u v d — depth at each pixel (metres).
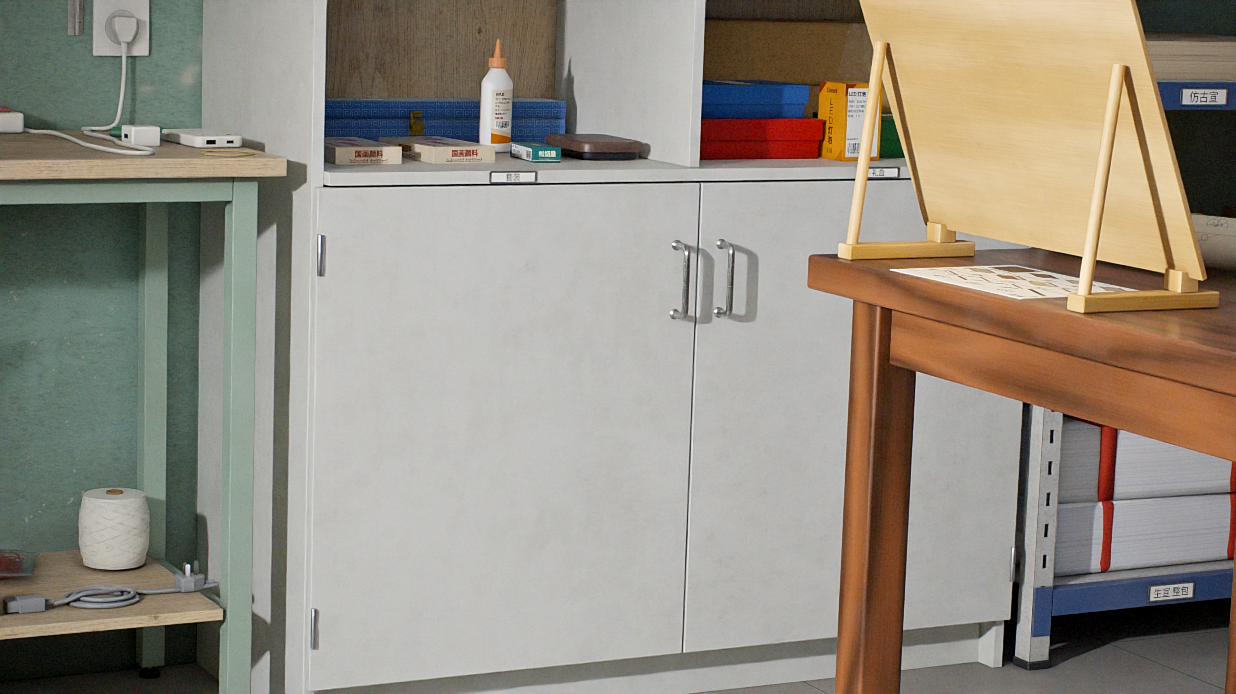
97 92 4.000
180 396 4.129
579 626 3.952
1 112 3.875
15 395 4.012
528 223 3.818
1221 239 2.685
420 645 3.840
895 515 2.735
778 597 4.101
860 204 2.707
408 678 3.839
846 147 4.139
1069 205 2.538
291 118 3.740
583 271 3.869
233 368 3.686
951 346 2.605
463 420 3.818
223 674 3.763
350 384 3.732
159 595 3.798
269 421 3.865
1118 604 4.382
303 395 3.740
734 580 4.061
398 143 3.945
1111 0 2.344
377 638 3.808
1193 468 4.486
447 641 3.858
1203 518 4.515
